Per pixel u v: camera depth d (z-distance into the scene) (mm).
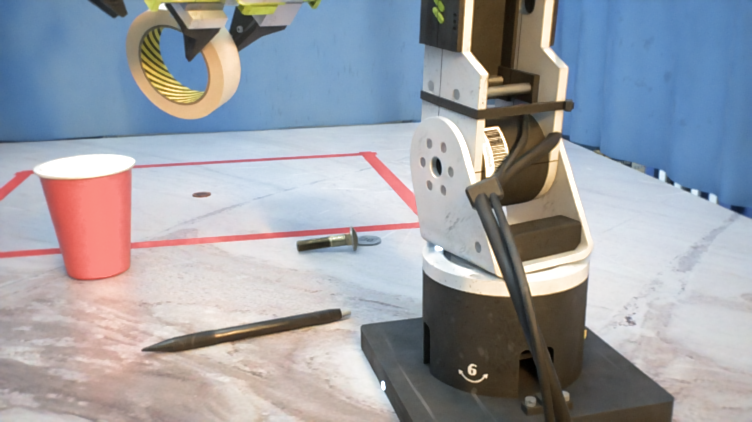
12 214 836
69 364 491
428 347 448
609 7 1047
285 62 1315
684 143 893
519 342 400
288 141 1220
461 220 408
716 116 843
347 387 456
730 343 502
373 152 1122
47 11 1223
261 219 799
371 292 599
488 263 392
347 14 1307
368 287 609
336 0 1299
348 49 1324
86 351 509
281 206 847
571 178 424
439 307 417
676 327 527
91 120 1287
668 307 560
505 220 360
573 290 404
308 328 537
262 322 526
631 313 551
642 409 401
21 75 1237
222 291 607
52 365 490
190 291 608
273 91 1318
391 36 1345
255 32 711
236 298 593
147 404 441
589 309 559
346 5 1302
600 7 1081
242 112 1314
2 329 545
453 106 404
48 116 1264
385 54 1348
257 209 837
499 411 398
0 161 1112
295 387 457
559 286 397
